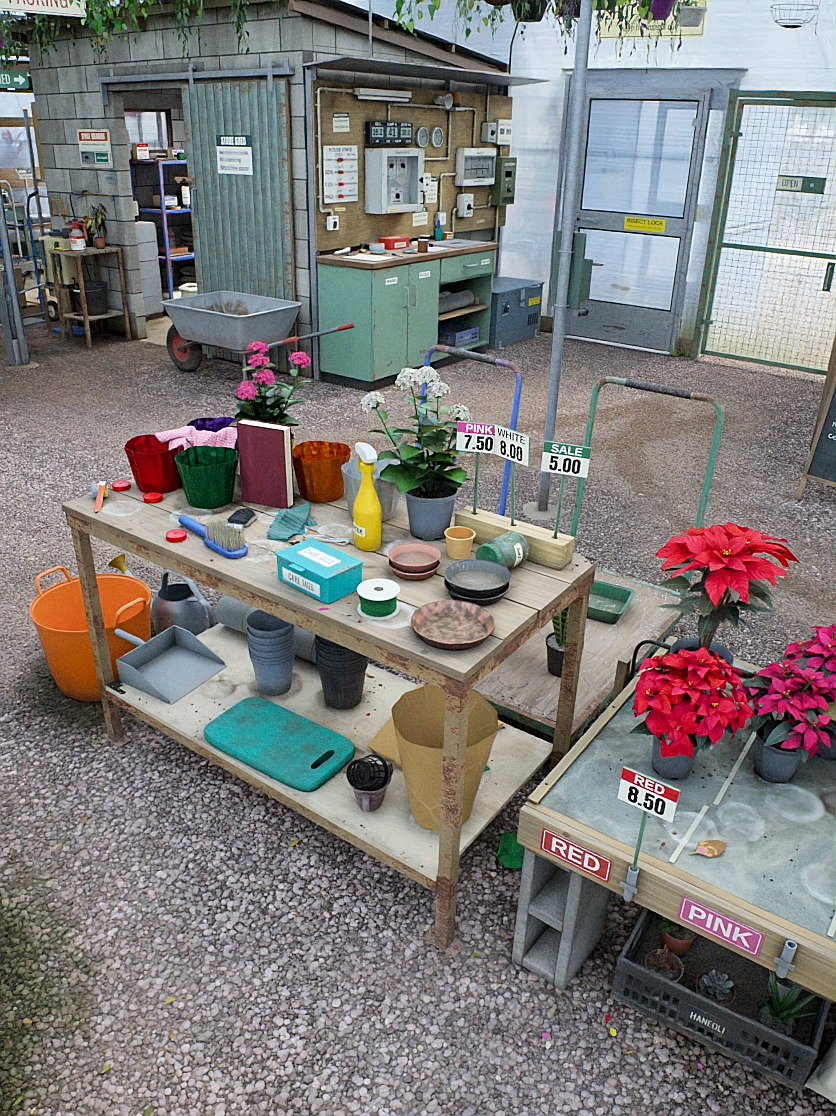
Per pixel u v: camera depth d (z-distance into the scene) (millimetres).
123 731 2696
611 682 2633
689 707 1657
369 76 6023
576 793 1746
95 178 7119
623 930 2050
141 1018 1818
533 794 1730
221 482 2252
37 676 2956
